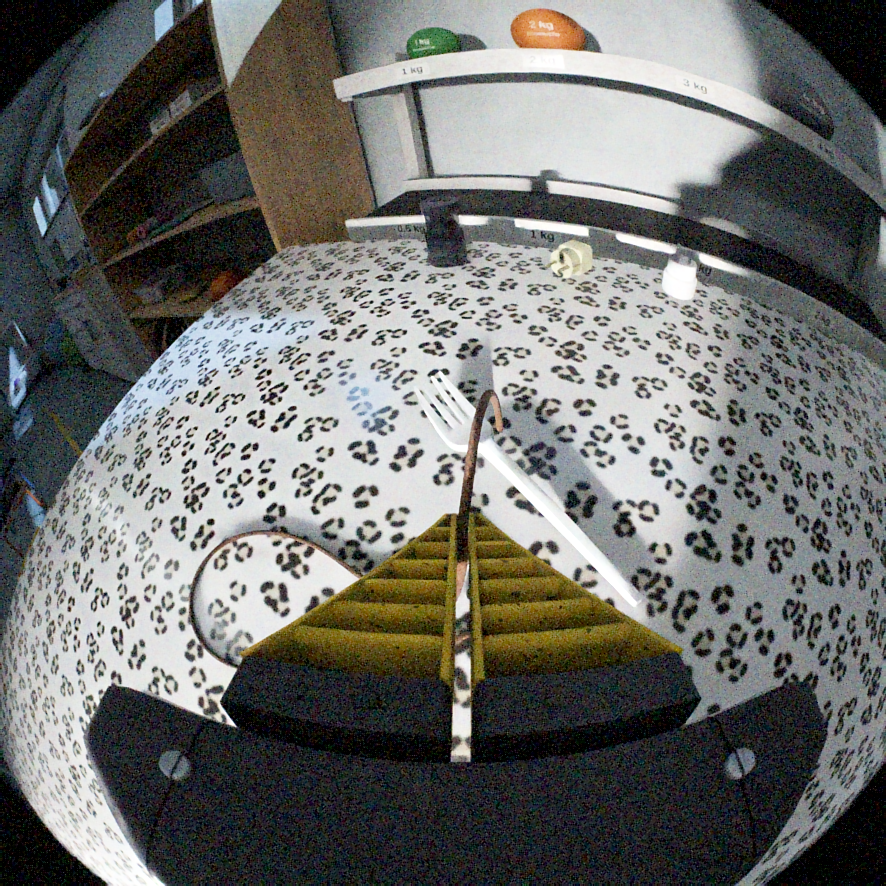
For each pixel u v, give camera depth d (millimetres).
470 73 424
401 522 252
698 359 305
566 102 590
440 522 124
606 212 620
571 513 237
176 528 273
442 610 78
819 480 202
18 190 1312
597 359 321
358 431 308
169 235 854
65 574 251
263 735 50
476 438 129
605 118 583
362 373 352
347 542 248
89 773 106
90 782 98
